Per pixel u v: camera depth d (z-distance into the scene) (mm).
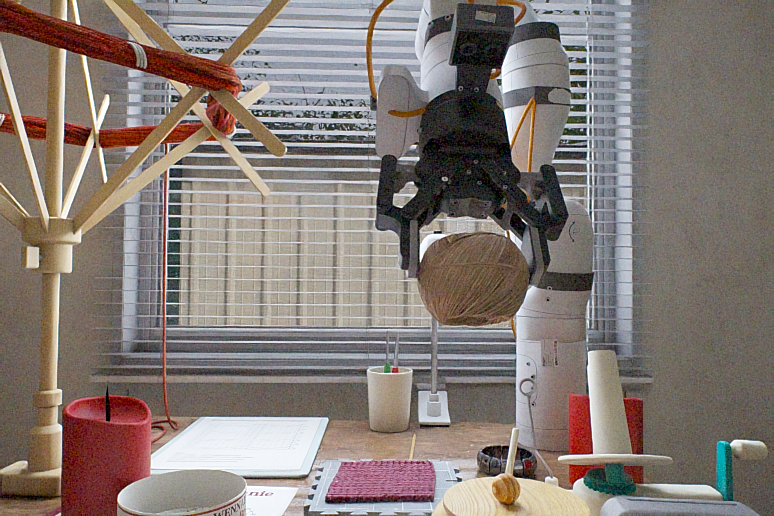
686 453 1030
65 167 1000
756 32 1060
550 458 701
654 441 1028
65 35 444
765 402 1038
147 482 518
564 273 730
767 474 1034
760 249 1047
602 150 1016
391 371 873
